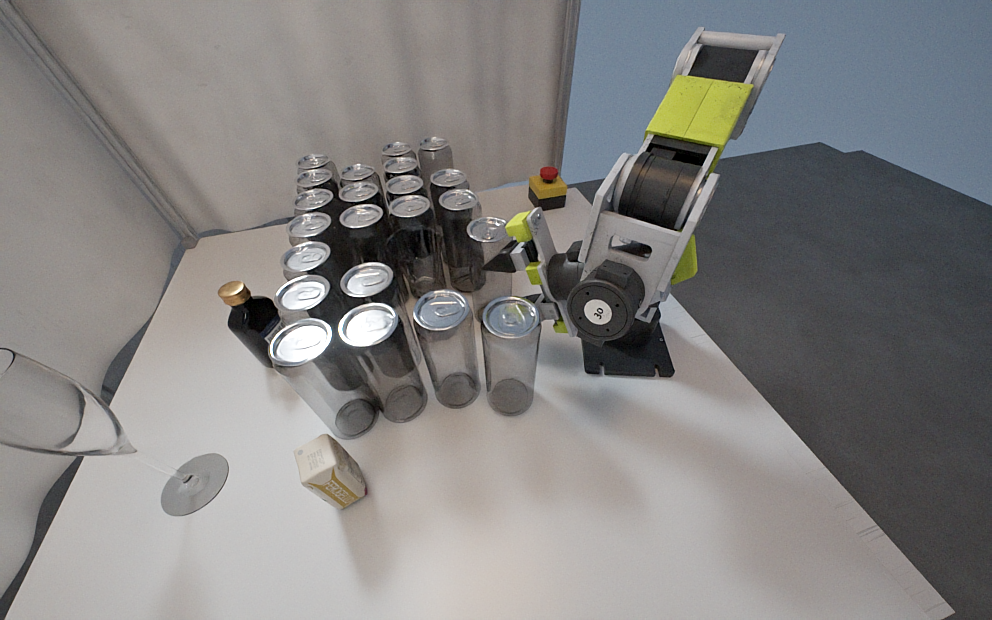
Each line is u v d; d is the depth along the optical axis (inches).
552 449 17.44
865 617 13.07
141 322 23.31
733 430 17.93
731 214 90.60
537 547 14.71
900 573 14.02
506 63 27.90
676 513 15.47
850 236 83.52
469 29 25.28
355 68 25.31
